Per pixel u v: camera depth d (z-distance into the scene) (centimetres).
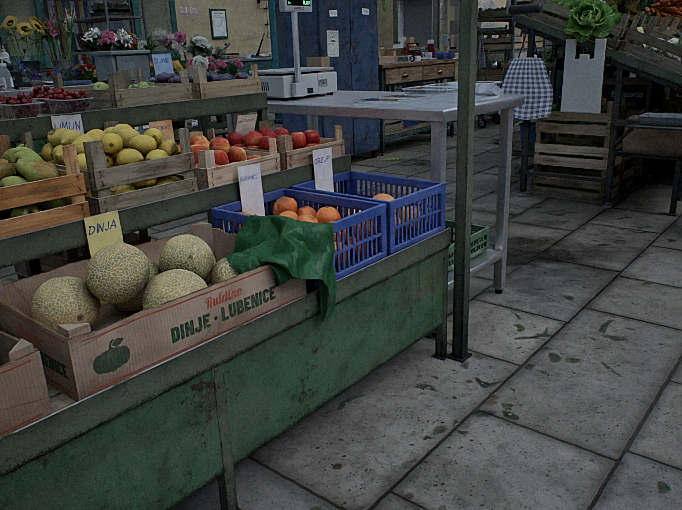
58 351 111.5
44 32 580.8
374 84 574.0
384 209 173.9
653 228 350.9
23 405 103.3
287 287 147.6
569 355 214.9
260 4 1297.3
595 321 239.7
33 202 138.7
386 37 1571.7
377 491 153.1
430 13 1499.5
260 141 209.8
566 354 215.6
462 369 208.3
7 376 100.3
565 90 387.5
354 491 153.4
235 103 229.4
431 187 191.3
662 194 423.8
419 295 196.4
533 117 405.1
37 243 140.1
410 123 664.1
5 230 135.0
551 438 170.9
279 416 153.4
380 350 184.2
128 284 130.5
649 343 221.1
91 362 111.7
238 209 183.0
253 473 161.2
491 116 822.3
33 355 103.4
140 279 132.4
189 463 132.9
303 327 154.7
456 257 204.6
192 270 142.2
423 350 222.1
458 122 191.2
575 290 269.5
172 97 209.1
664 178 470.1
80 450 112.0
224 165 178.9
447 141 679.5
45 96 199.8
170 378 124.3
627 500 147.1
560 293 266.9
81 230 147.7
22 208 139.8
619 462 160.3
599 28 370.7
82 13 1230.0
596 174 432.6
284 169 200.0
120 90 194.1
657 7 460.3
